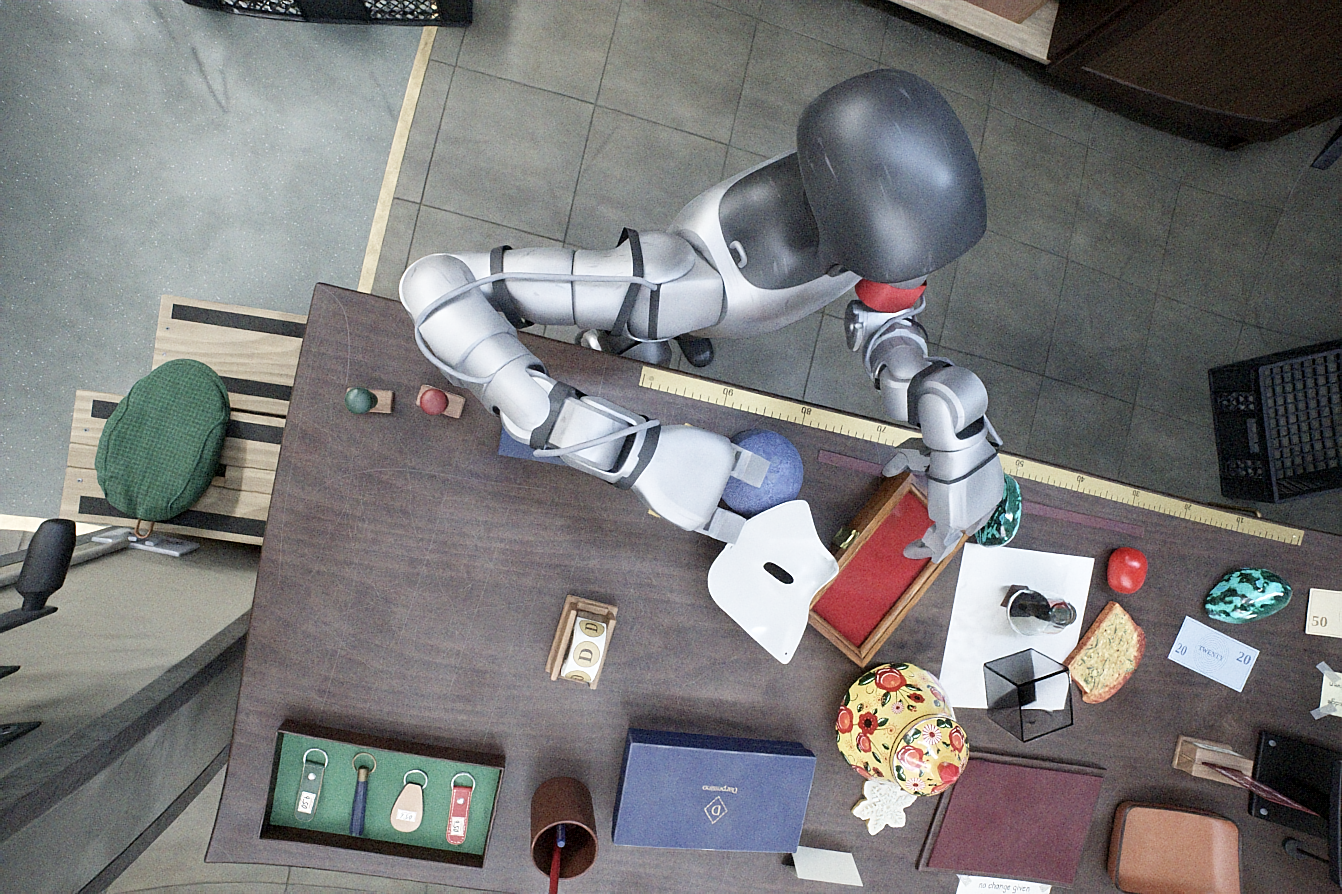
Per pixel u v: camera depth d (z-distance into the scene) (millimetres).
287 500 749
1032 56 1766
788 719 873
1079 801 951
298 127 1549
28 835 626
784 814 832
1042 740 946
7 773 625
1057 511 921
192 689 818
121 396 1134
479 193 1634
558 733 821
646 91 1685
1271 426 2100
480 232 1640
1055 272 1920
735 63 1719
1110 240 1948
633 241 603
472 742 804
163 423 1109
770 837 832
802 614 814
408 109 1589
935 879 932
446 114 1607
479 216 1637
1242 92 1748
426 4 1578
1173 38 1596
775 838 833
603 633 766
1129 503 943
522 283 599
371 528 767
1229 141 1990
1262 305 2061
